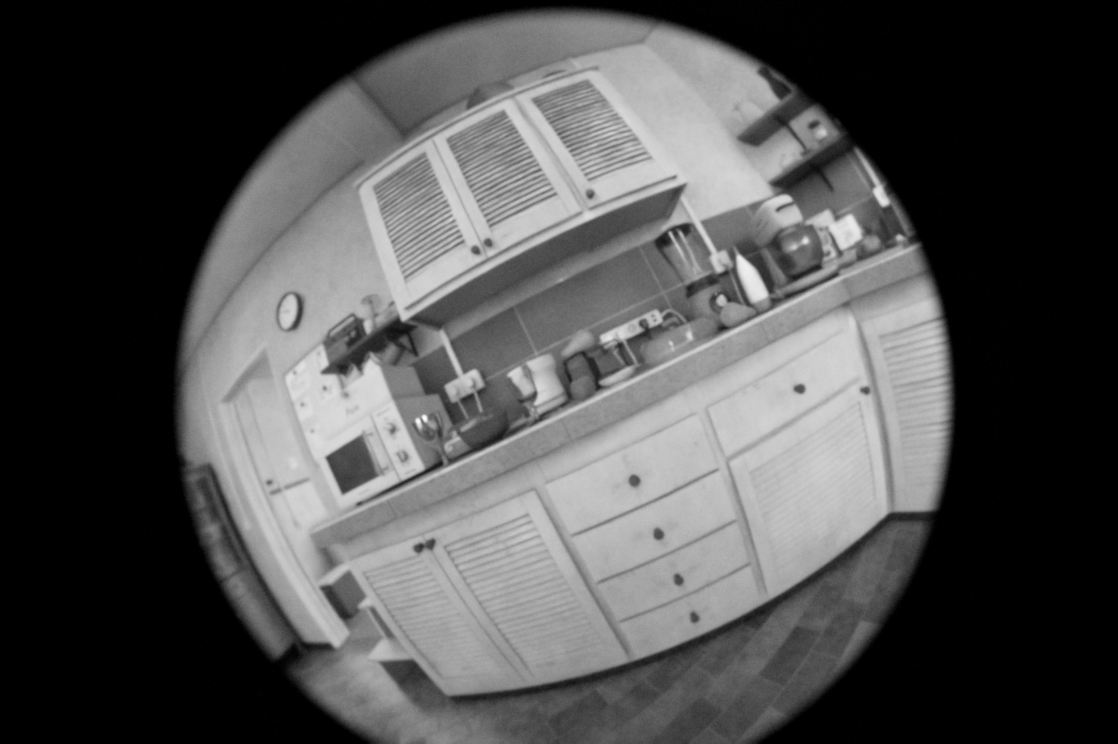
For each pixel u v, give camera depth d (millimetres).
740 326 741
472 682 938
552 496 854
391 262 1049
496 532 876
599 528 851
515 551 875
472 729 808
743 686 625
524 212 1004
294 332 1464
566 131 1056
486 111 976
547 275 1339
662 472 826
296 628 1683
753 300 810
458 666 938
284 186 1124
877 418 773
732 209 1238
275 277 1456
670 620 858
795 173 973
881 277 574
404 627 943
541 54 1134
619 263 1302
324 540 868
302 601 1630
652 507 835
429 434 849
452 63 998
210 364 1567
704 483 820
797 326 709
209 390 1584
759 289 790
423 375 1404
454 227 1037
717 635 874
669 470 825
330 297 1429
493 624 902
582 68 920
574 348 986
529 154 986
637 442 828
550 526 859
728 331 776
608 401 762
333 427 1086
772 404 789
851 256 656
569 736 695
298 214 1388
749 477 807
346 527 853
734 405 799
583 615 879
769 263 1086
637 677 862
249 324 1497
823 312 698
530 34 967
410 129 1320
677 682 767
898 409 690
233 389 1602
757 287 791
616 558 854
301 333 1460
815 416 778
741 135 1017
